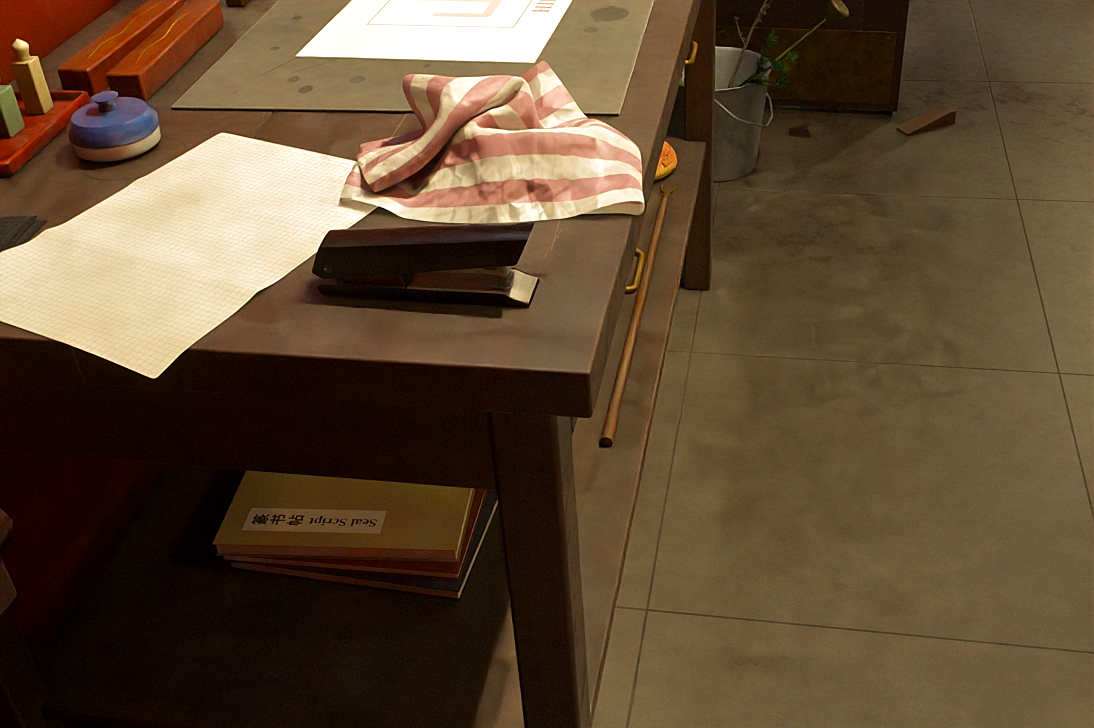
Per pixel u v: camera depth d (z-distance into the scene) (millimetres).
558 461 833
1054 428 1886
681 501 1801
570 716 988
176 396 869
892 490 1793
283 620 1247
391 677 1178
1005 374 2004
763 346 2109
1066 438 1865
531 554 888
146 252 896
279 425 867
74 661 1218
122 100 1050
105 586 1302
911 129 2744
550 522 865
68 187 996
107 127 1010
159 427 890
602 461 1420
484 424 831
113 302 843
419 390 777
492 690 1158
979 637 1560
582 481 1394
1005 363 2028
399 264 811
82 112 1034
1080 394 1950
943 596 1620
